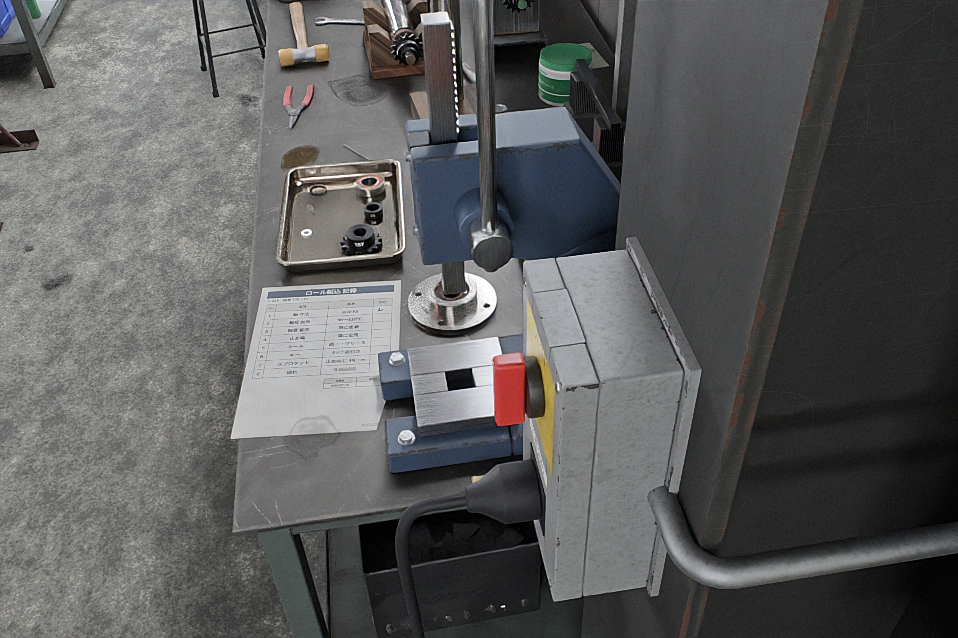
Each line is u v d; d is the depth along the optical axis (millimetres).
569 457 652
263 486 1081
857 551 644
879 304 692
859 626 1061
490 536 1708
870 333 713
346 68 1941
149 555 2000
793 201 450
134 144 3404
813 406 765
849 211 624
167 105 3636
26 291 2740
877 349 728
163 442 2254
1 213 3073
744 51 470
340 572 1715
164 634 1853
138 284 2747
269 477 1091
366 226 1436
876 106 568
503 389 686
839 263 656
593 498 691
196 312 2636
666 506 679
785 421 772
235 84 3759
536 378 679
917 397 779
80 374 2453
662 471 681
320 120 1768
